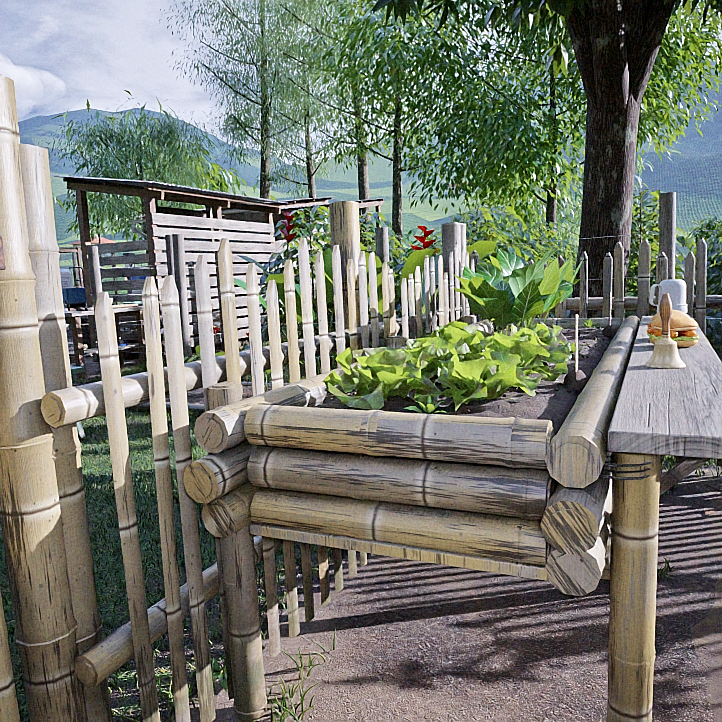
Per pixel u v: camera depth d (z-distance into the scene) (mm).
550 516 846
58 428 1057
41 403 1016
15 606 1045
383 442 1025
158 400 1158
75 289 12663
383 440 1024
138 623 1121
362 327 1966
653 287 2341
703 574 1905
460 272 3171
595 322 2720
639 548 952
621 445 858
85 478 3149
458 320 2893
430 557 1016
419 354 1473
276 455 1135
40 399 1024
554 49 5071
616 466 933
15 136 975
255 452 1157
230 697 1381
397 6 3980
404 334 2288
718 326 5886
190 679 1510
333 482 1076
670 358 1346
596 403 1053
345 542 1079
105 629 1746
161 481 1172
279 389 1323
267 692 1453
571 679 1449
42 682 1057
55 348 1045
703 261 2707
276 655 1538
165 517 1181
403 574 2003
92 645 1123
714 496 2531
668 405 997
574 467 859
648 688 989
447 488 990
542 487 933
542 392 1341
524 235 7835
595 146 4347
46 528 1037
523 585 1897
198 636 1273
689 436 821
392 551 1043
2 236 961
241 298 8938
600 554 896
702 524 2270
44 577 1039
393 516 1049
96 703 1135
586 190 4450
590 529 823
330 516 1091
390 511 1056
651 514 947
